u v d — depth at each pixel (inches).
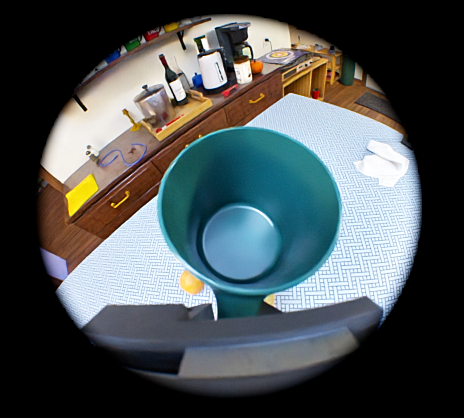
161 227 2.65
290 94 32.93
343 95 80.38
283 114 29.79
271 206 6.11
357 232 16.70
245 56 35.19
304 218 4.24
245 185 5.68
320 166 3.16
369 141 21.91
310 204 3.86
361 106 72.98
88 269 22.71
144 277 20.02
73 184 35.20
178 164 3.29
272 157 4.11
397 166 18.36
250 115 44.24
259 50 51.03
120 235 24.46
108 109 36.24
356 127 24.14
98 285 20.93
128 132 40.40
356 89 81.28
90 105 33.06
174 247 2.54
